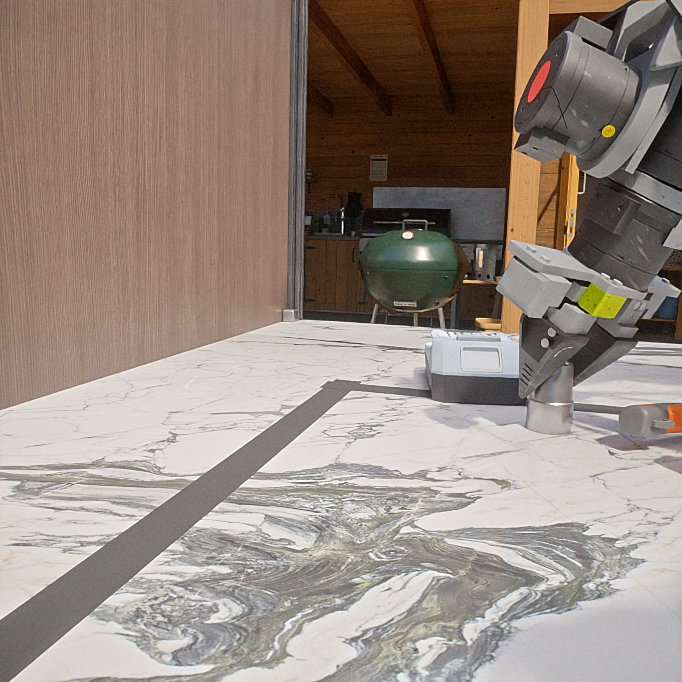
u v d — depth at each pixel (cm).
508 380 44.3
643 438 37.5
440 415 41.8
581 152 31.7
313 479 30.0
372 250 294.9
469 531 24.8
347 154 678.3
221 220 68.4
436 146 651.4
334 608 19.3
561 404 37.6
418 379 52.9
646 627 18.4
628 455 34.3
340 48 443.0
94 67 46.1
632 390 50.5
